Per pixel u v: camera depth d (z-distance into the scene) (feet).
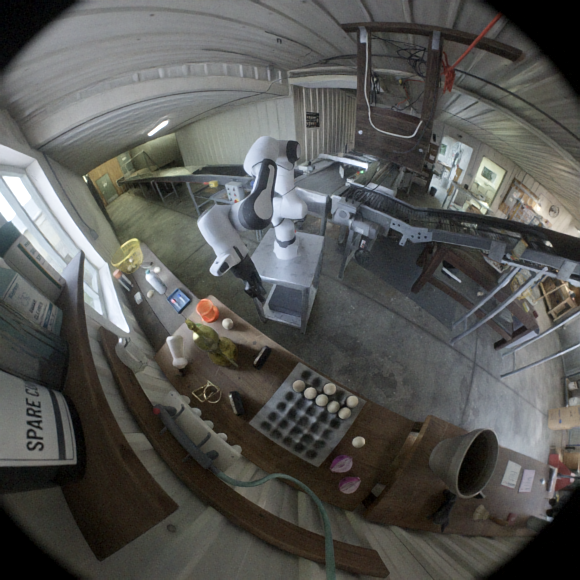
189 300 2.968
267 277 3.457
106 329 1.315
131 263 3.975
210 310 2.333
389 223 3.635
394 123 2.042
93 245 2.851
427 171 10.016
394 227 3.600
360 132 2.680
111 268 3.632
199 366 2.121
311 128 7.123
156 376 1.872
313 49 1.618
